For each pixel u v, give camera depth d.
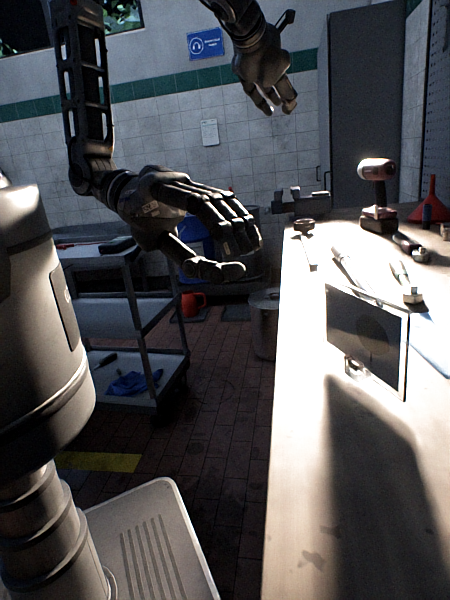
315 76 2.895
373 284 0.840
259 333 2.209
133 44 3.047
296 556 0.299
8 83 3.337
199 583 0.849
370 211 1.311
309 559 0.296
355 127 2.141
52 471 0.699
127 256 1.430
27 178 3.621
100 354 2.164
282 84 0.888
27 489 0.658
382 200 1.271
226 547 1.198
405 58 1.965
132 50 3.064
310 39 2.822
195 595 0.827
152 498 1.082
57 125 3.385
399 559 0.288
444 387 0.474
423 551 0.291
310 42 2.829
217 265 0.592
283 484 0.365
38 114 3.380
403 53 1.978
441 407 0.440
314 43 2.826
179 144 3.256
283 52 0.829
